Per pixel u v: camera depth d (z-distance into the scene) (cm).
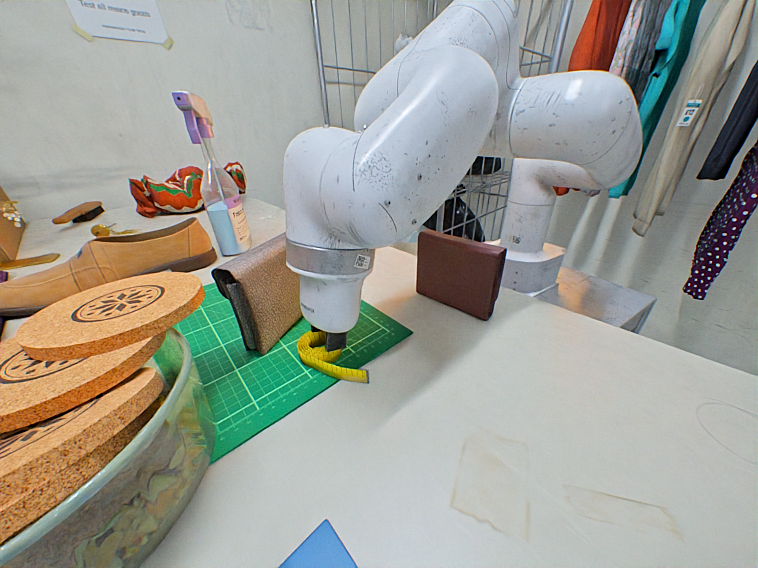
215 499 18.1
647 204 85.0
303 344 28.4
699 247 101.0
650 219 84.6
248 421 22.5
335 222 17.8
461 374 26.6
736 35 64.0
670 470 18.9
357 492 18.2
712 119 100.5
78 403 14.5
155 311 18.7
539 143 28.9
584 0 112.8
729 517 16.6
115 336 16.6
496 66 26.0
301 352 27.0
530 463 19.4
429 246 34.9
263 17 104.5
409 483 18.5
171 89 93.9
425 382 25.8
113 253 41.3
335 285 22.1
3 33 70.1
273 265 28.5
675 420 22.0
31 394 14.0
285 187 21.4
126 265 42.6
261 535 16.4
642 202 87.9
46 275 38.3
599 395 24.1
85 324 17.7
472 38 23.3
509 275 54.1
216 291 41.3
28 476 10.6
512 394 24.4
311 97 126.0
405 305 37.2
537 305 36.4
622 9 87.6
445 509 17.2
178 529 16.7
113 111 86.7
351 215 16.6
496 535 16.1
